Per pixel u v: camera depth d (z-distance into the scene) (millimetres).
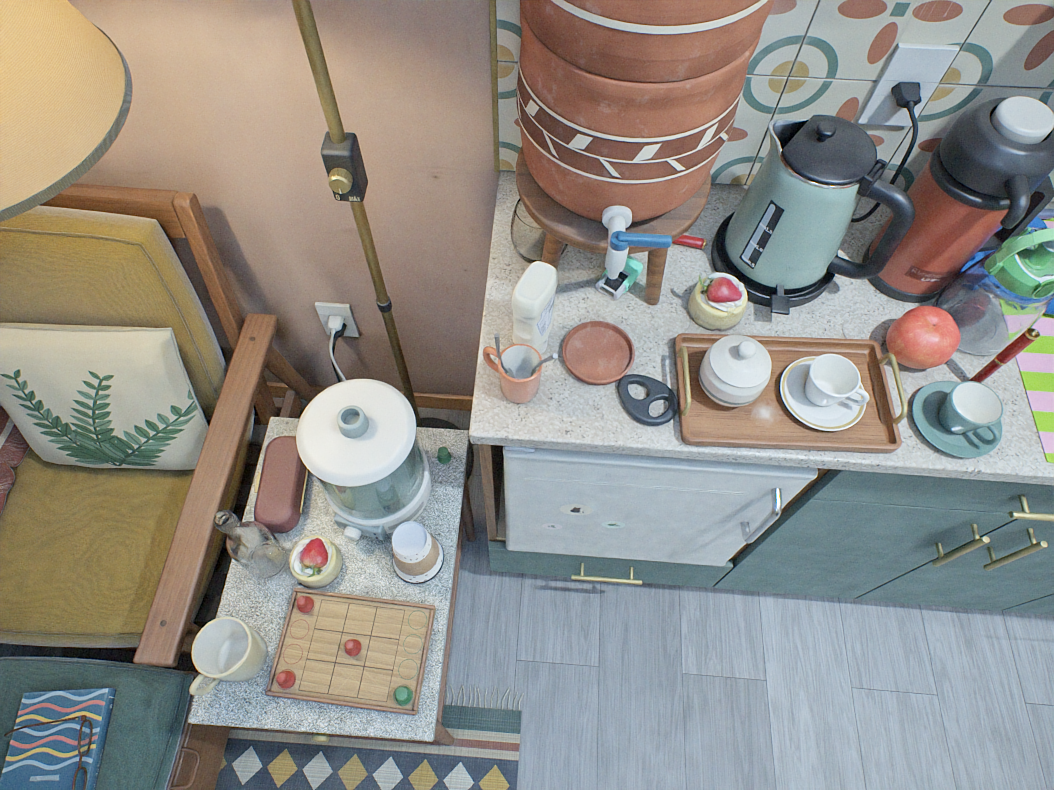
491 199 1224
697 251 1081
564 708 1589
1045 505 1044
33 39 579
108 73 650
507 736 1558
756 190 946
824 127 864
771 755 1551
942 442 927
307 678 1057
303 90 1053
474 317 1549
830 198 875
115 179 1250
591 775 1529
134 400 1222
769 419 943
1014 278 884
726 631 1670
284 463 1179
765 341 988
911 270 988
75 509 1372
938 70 932
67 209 1141
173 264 1182
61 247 1121
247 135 1138
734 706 1595
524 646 1649
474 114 1068
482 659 1635
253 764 1529
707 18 614
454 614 1681
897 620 1687
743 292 993
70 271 1147
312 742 1549
